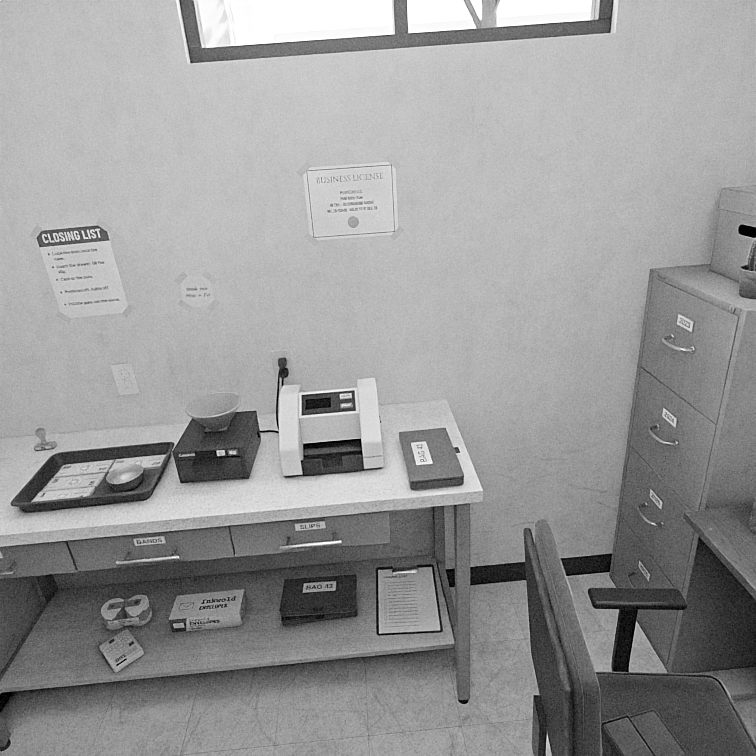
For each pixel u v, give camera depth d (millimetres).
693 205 1755
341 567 2185
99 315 1788
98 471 1669
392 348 1892
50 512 1509
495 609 2216
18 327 1789
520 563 2307
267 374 1904
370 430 1558
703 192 1740
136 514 1474
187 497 1529
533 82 1588
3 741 1811
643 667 1940
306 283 1785
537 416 2032
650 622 2007
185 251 1722
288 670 2028
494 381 1965
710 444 1566
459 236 1752
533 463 2114
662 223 1772
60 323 1791
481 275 1807
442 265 1786
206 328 1826
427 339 1886
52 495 1559
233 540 1520
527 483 2150
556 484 2160
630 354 1953
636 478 2019
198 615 1934
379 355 1900
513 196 1712
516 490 2161
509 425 2041
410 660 2030
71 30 1474
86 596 2138
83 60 1503
